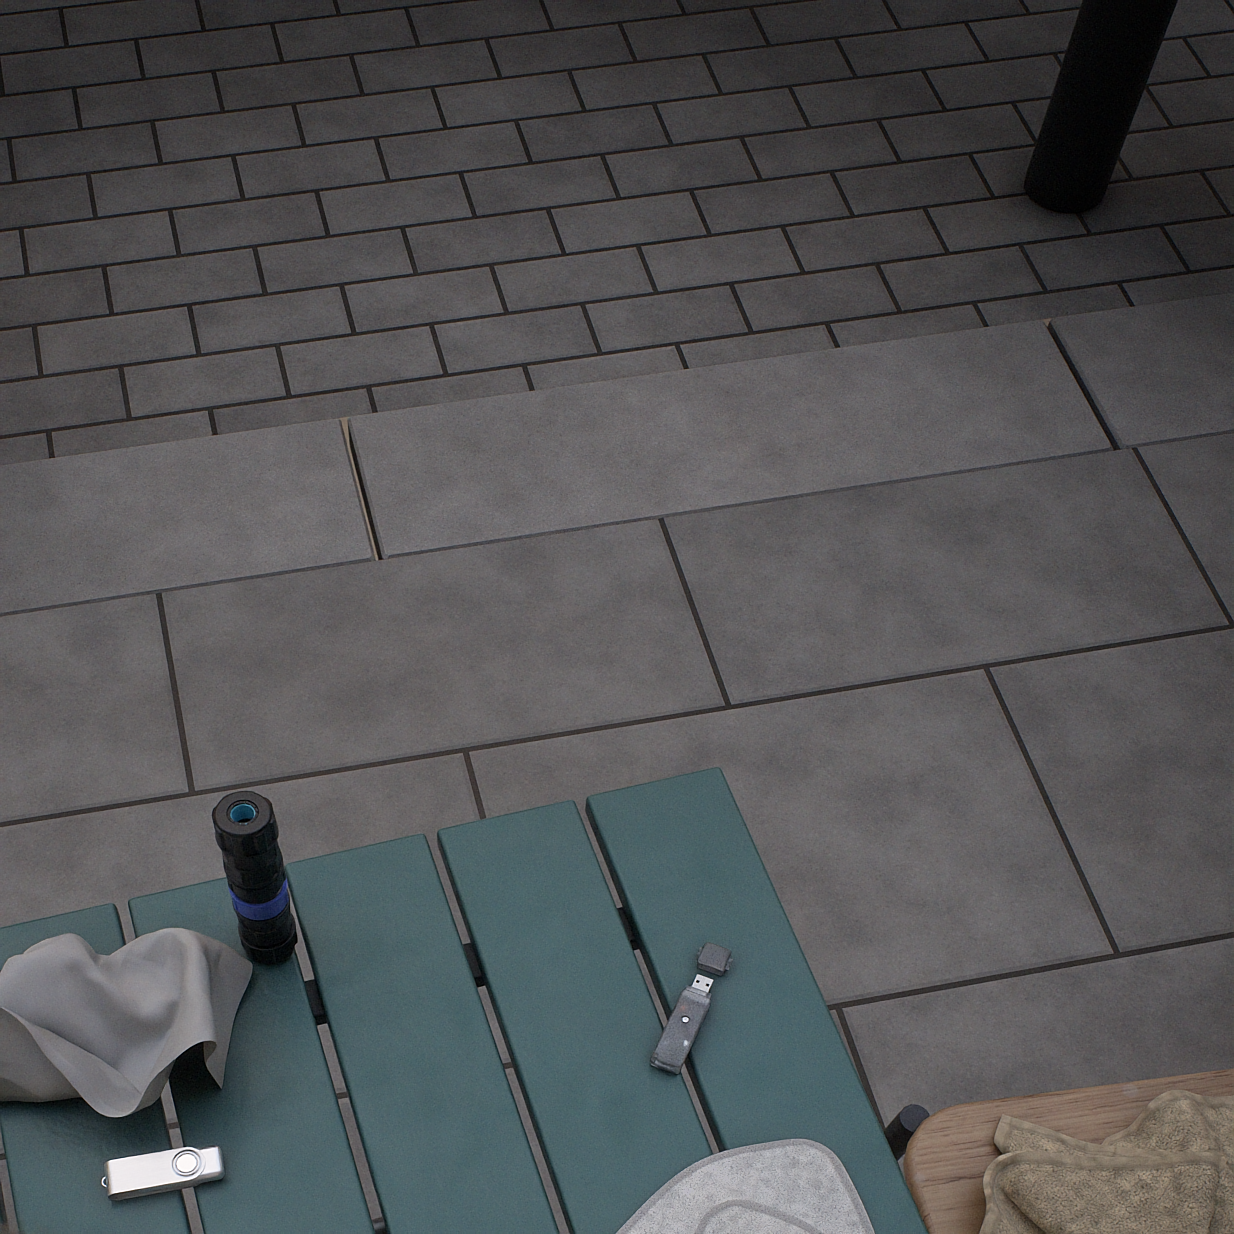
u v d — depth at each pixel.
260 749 1.840
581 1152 0.832
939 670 1.896
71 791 1.813
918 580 1.960
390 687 1.882
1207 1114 1.123
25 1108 0.842
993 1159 1.119
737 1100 0.846
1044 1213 1.074
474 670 1.894
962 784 1.822
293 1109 0.842
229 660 1.899
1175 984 1.705
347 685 1.883
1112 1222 1.062
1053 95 2.178
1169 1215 1.052
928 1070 1.658
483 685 1.883
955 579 1.961
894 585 1.956
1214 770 1.832
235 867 0.799
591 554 1.977
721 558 1.974
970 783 1.823
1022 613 1.936
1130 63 2.085
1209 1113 1.125
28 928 0.892
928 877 1.765
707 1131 1.626
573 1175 0.826
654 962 0.884
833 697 1.877
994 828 1.795
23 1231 0.811
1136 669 1.898
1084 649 1.912
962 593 1.950
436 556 1.974
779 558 1.975
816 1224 0.812
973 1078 1.654
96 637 1.914
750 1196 0.817
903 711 1.869
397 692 1.878
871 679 1.890
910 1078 1.654
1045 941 1.729
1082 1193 1.076
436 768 1.829
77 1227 0.812
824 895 1.754
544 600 1.943
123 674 1.889
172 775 1.823
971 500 2.020
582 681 1.887
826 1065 0.855
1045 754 1.841
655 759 1.836
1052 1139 1.114
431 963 0.883
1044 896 1.754
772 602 1.943
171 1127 1.626
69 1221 0.814
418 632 1.919
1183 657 1.907
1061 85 2.155
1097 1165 1.086
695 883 0.907
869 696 1.878
